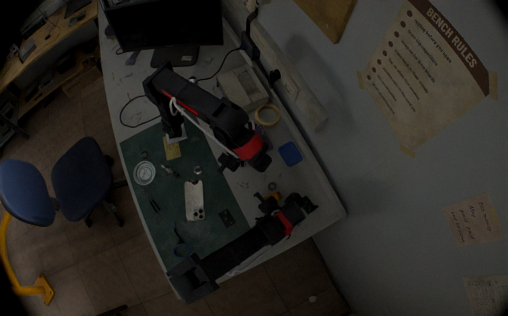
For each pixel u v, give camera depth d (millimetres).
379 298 982
